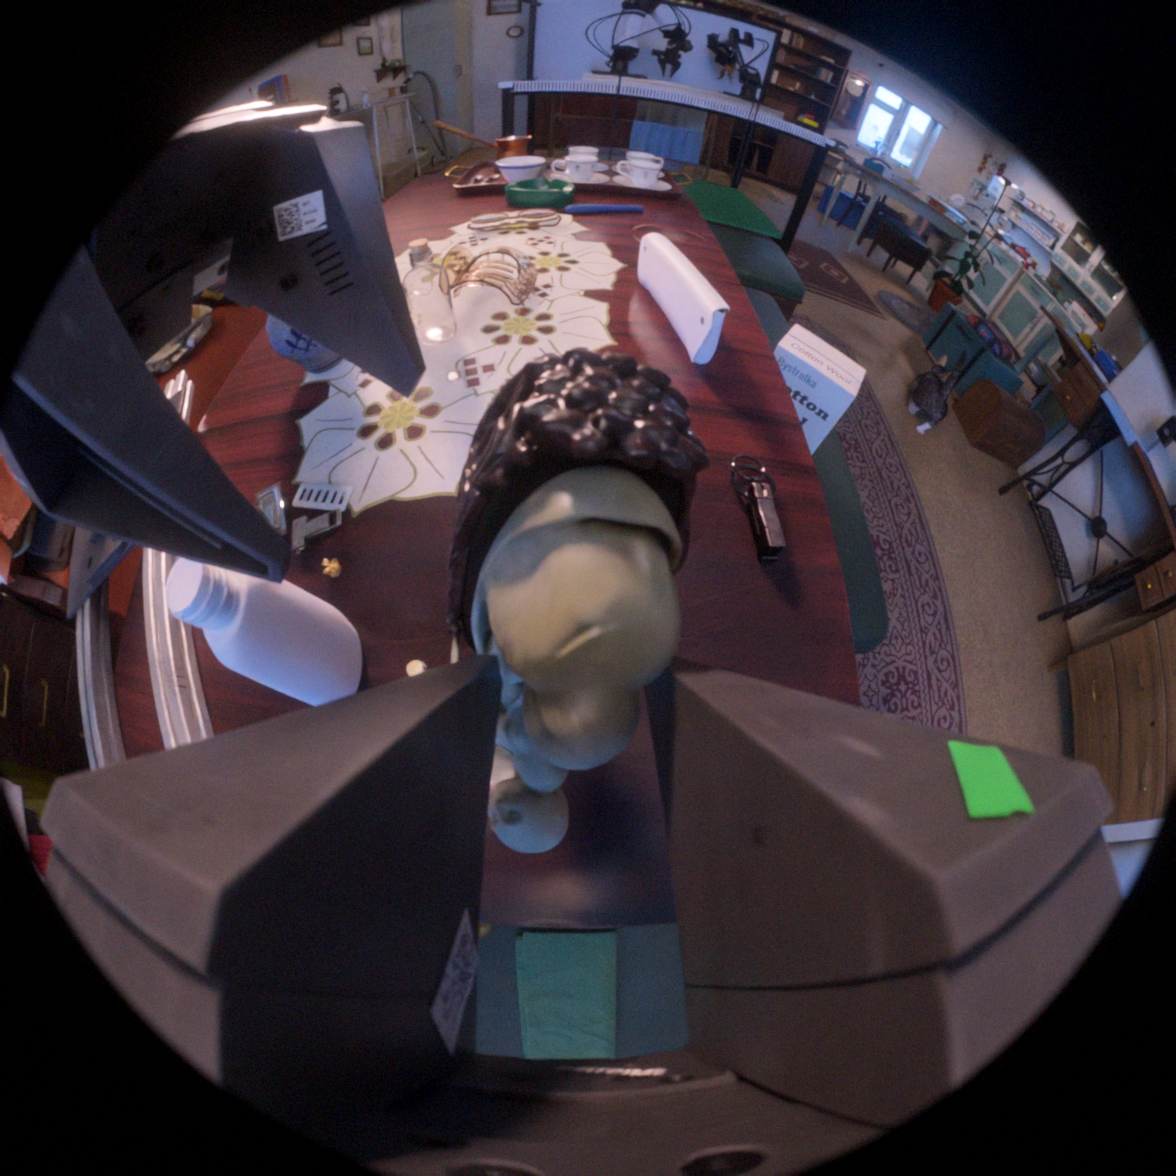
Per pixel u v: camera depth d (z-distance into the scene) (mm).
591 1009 275
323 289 83
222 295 613
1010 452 1207
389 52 866
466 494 96
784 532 274
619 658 72
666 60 623
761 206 2099
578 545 76
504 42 1258
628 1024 273
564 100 1261
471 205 467
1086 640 888
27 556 317
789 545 271
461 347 318
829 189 2107
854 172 1486
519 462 78
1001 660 914
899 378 1345
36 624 332
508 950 302
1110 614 750
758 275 761
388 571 243
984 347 1087
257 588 127
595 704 73
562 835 116
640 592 72
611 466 84
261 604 128
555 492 80
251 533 64
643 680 79
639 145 1561
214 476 54
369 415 286
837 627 253
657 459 78
